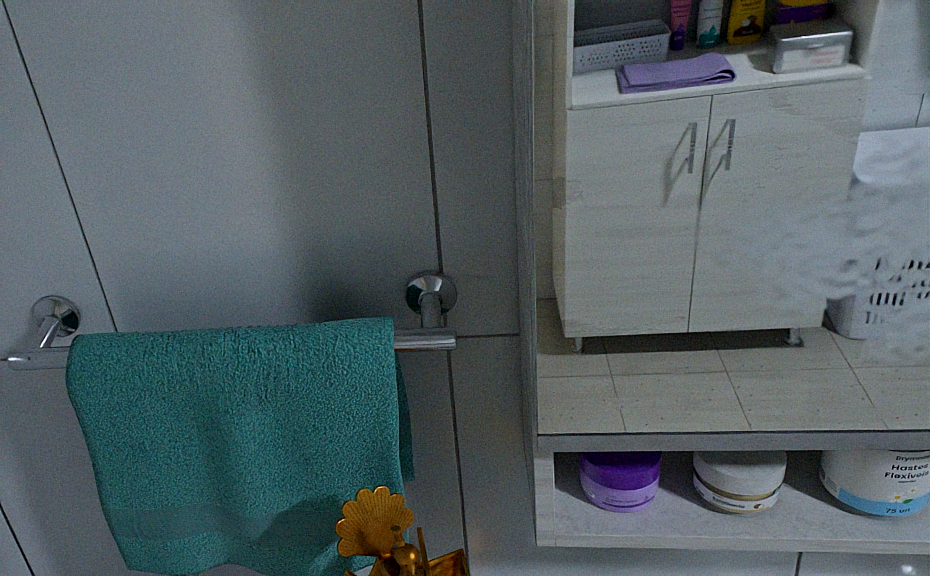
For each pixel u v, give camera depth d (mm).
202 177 729
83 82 697
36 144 735
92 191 752
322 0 633
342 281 766
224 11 648
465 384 810
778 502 727
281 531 820
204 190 735
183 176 731
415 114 671
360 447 761
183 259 778
